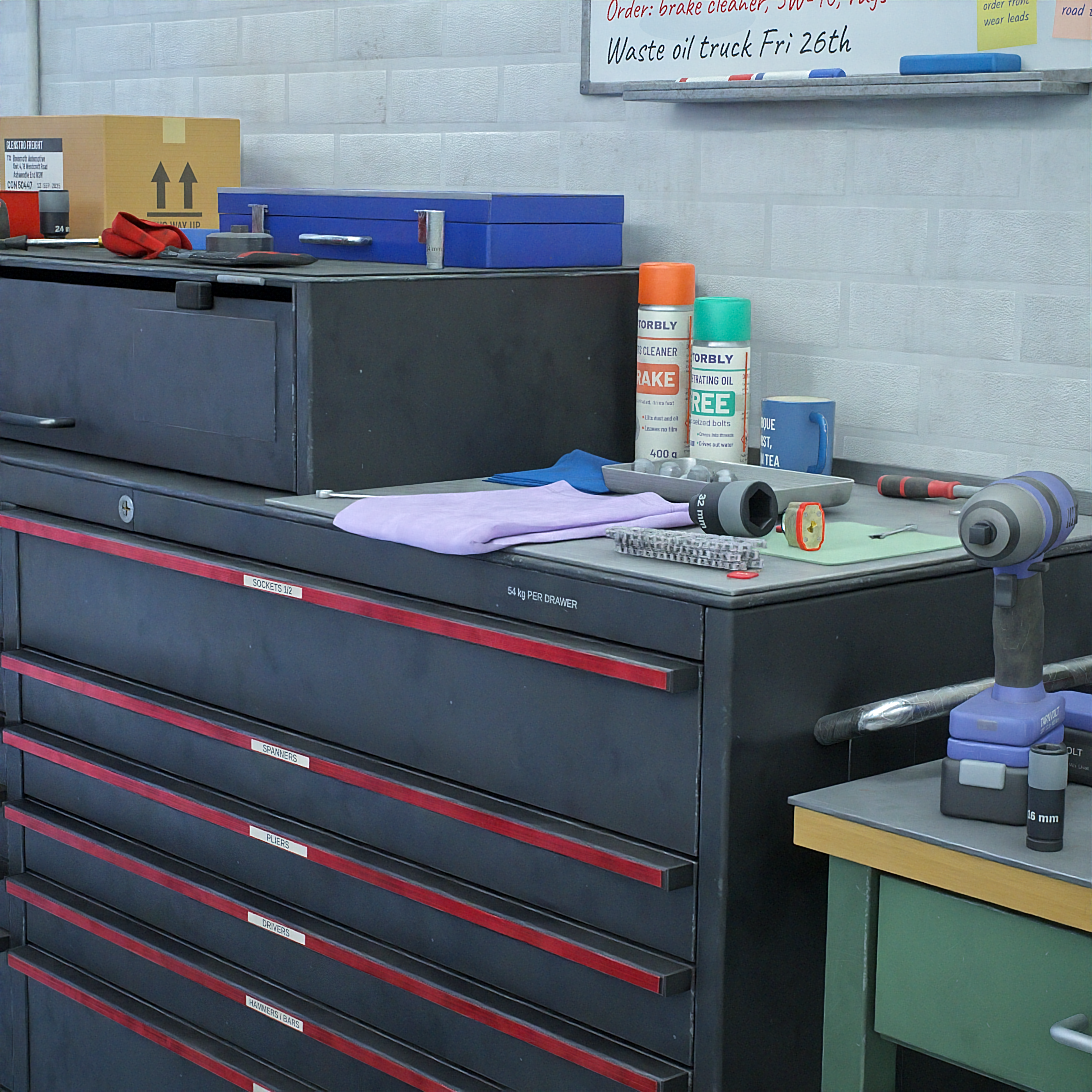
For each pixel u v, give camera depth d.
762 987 1.973
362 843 2.313
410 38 3.147
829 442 2.519
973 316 2.483
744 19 2.670
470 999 2.148
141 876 2.565
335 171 3.301
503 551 2.103
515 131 3.006
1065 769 1.734
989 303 2.465
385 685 2.248
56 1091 2.819
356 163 3.261
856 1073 1.898
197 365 2.552
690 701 1.934
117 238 2.787
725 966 1.938
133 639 2.588
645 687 1.974
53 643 2.723
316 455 2.419
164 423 2.613
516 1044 2.148
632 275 2.693
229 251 2.826
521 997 2.150
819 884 2.007
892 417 2.578
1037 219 2.409
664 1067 1.988
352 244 2.774
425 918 2.234
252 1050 2.484
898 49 2.507
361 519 2.212
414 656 2.209
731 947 1.940
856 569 1.997
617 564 2.005
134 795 2.618
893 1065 1.920
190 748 2.521
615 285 2.676
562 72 2.928
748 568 1.994
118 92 3.707
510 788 2.120
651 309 2.636
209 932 2.526
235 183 3.266
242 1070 2.452
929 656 2.071
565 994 2.089
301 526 2.324
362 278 2.429
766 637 1.921
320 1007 2.380
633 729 1.990
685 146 2.779
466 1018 2.201
